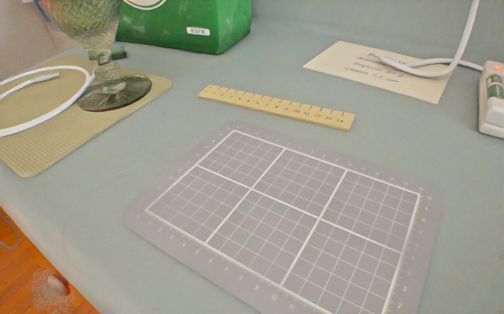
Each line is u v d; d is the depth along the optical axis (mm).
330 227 177
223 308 146
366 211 185
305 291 149
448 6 331
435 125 253
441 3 334
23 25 891
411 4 353
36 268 1069
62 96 319
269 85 319
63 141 254
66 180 221
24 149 248
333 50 380
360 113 271
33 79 345
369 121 261
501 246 161
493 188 195
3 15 826
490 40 325
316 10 426
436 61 340
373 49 379
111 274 160
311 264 160
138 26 410
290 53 382
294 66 352
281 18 464
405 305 140
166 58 389
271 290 150
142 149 245
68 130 266
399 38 385
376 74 325
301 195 197
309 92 304
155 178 219
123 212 195
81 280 162
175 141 252
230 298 150
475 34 331
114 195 207
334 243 169
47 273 1052
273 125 263
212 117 277
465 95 290
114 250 173
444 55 361
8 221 1238
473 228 173
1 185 219
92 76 331
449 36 350
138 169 227
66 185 217
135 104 295
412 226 174
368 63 348
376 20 389
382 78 318
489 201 187
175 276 160
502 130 229
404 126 254
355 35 413
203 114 282
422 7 348
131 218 189
